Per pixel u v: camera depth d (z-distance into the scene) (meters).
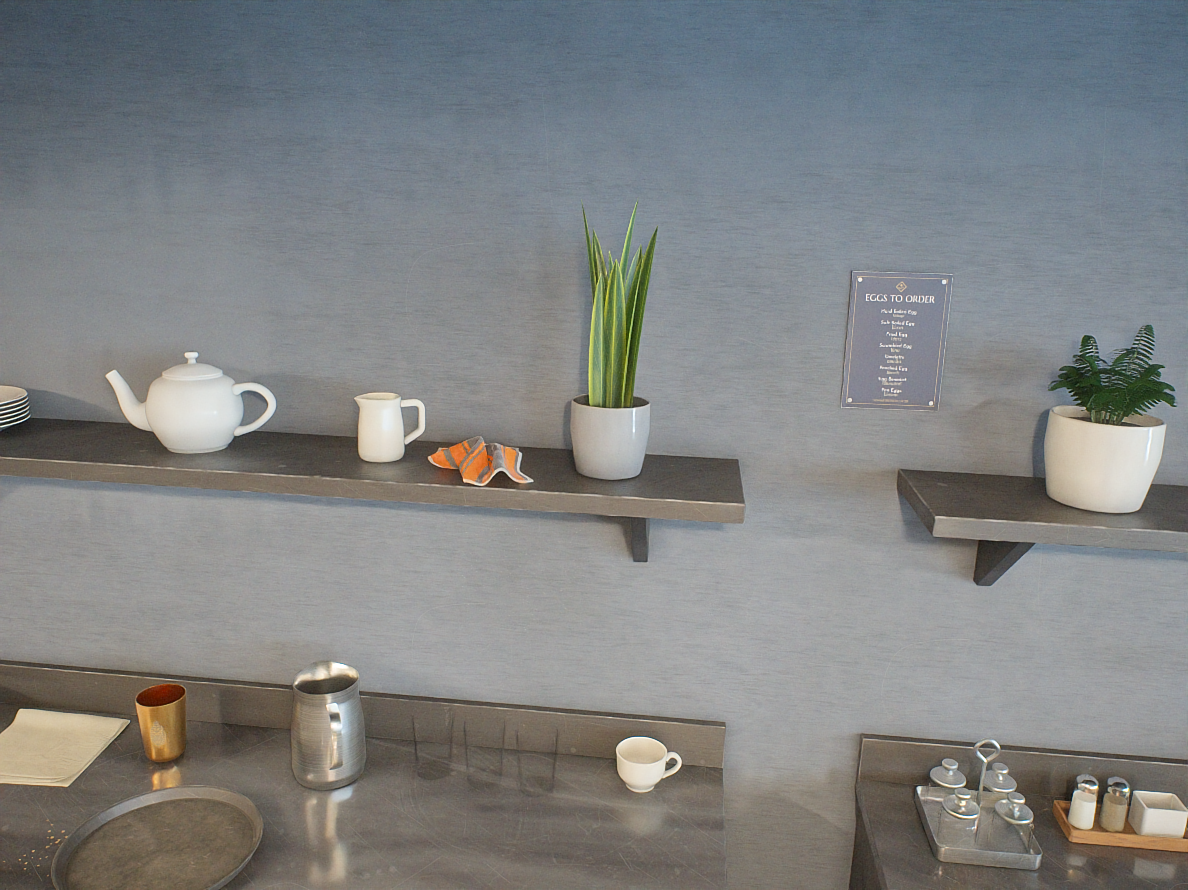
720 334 1.459
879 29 1.332
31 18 1.449
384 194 1.459
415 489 1.316
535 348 1.494
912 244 1.398
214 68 1.439
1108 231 1.366
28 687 1.727
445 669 1.650
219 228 1.499
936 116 1.352
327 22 1.406
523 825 1.452
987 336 1.419
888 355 1.438
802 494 1.508
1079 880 1.372
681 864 1.378
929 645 1.548
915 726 1.585
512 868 1.357
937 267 1.402
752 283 1.435
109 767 1.559
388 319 1.507
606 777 1.583
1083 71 1.318
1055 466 1.314
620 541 1.559
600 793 1.539
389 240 1.476
